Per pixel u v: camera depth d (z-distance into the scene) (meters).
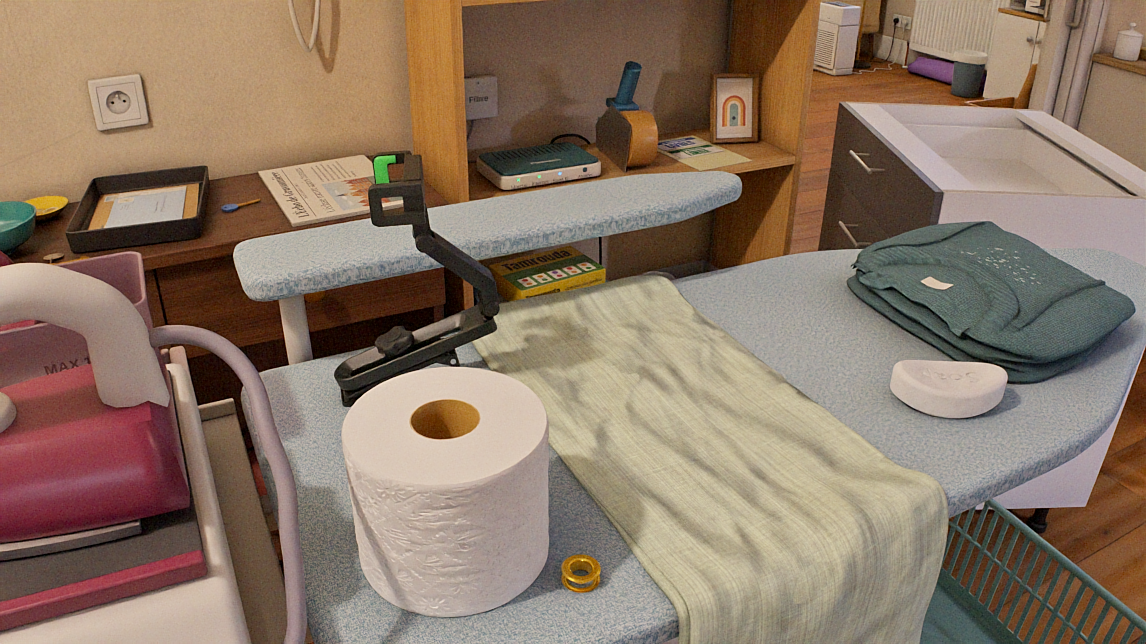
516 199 0.837
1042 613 1.485
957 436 0.661
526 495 0.489
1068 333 0.732
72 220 1.223
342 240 0.749
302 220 1.289
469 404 0.521
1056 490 1.744
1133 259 1.490
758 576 0.526
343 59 1.506
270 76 1.463
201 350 1.300
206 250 1.225
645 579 0.532
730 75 1.729
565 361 0.753
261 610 0.548
